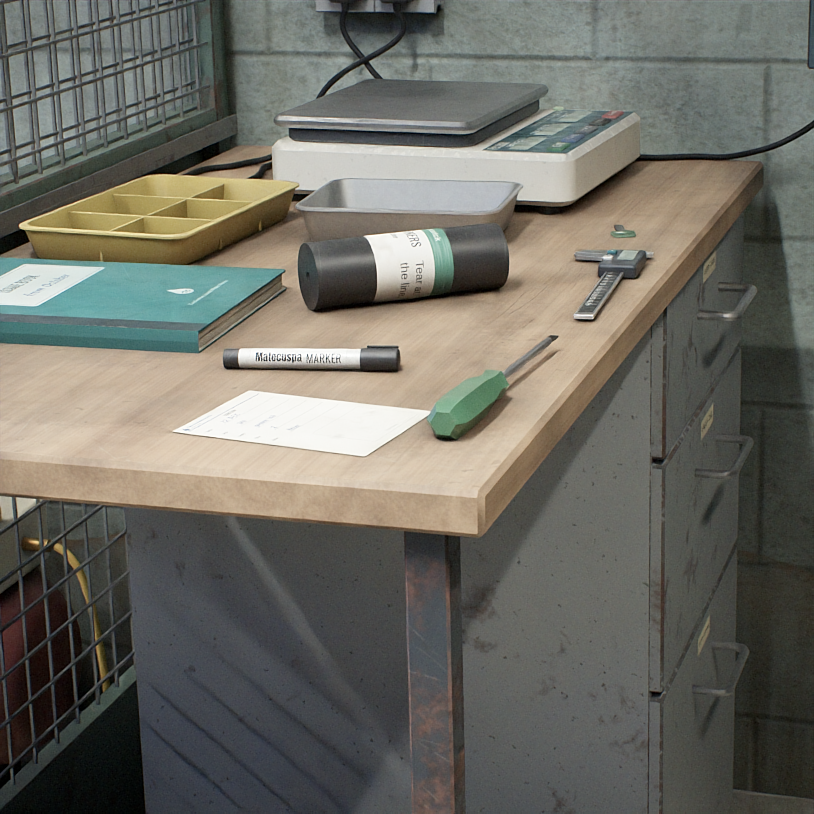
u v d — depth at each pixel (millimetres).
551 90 2453
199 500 1378
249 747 2219
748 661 2581
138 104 2377
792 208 2406
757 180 2311
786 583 2538
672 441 2020
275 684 2188
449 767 1401
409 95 2282
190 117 2430
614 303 1757
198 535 2165
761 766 2616
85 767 2369
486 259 1779
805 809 2609
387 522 1341
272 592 2157
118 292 1764
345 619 2140
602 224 2054
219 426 1456
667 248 1947
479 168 2103
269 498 1362
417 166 2126
